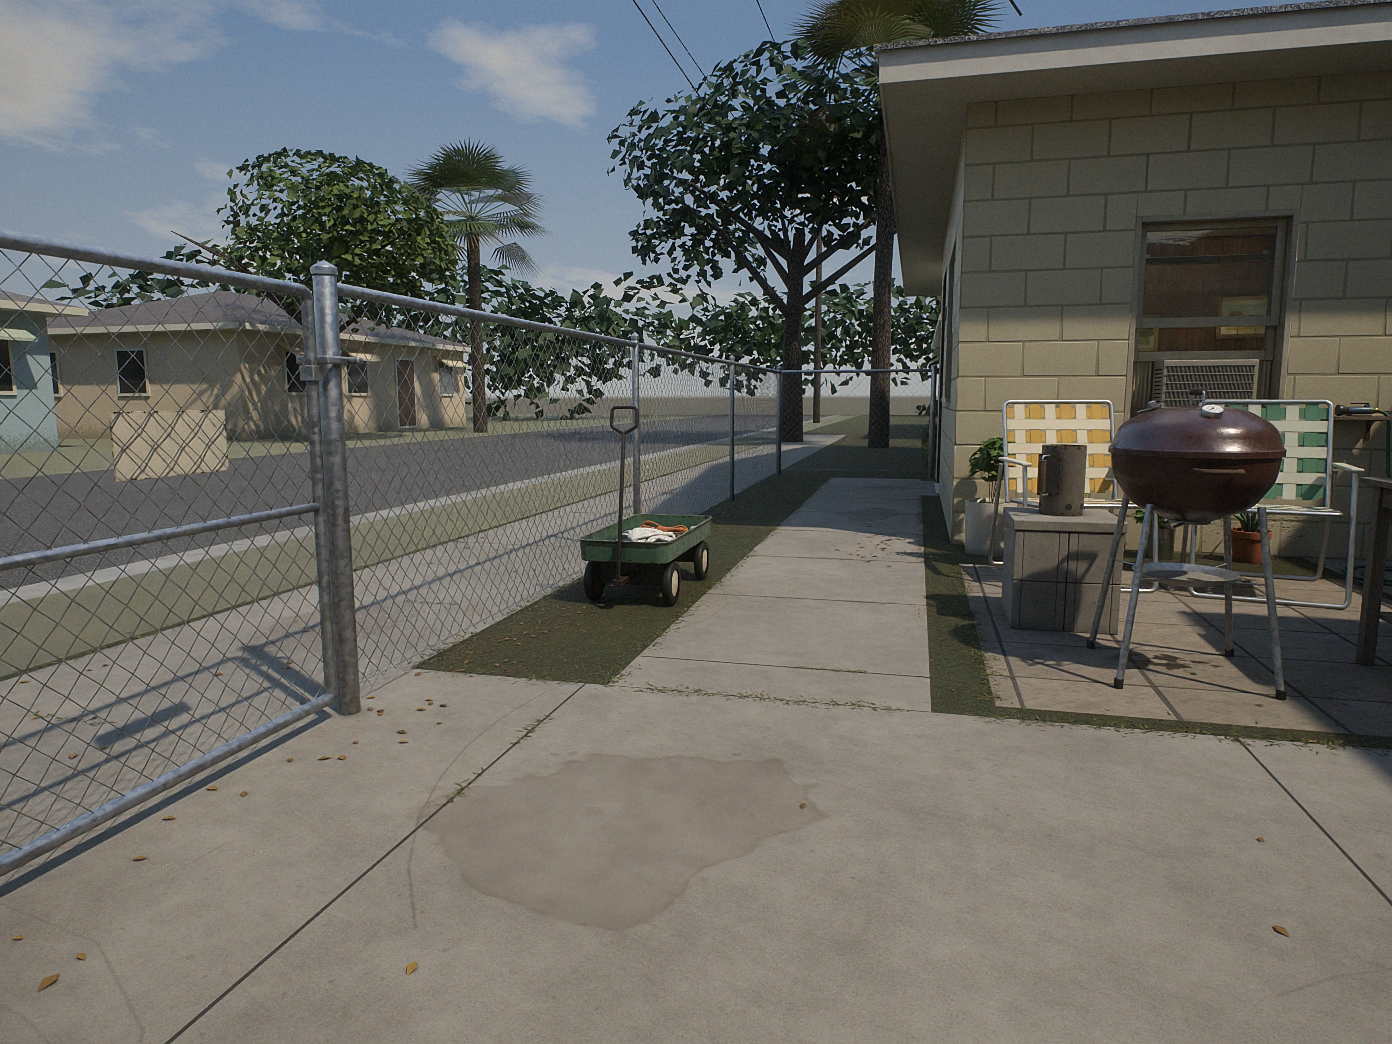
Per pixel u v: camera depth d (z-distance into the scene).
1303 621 3.418
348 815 1.849
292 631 3.325
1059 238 4.880
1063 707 2.484
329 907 1.512
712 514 6.652
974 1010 1.252
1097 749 2.182
